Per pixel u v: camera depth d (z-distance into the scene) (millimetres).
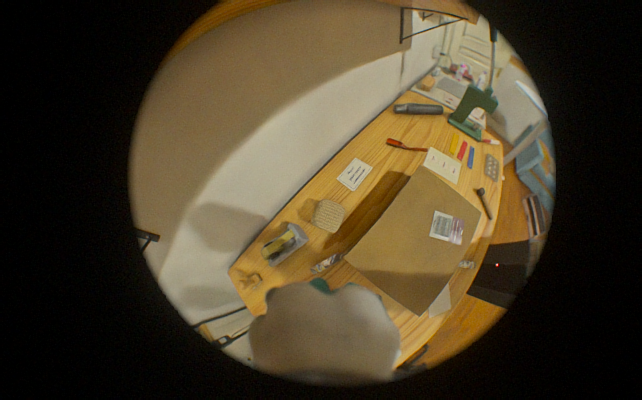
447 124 465
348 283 152
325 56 221
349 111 407
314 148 389
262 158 268
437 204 264
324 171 440
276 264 307
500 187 295
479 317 422
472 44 724
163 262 105
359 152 455
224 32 73
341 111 379
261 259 326
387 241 249
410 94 595
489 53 627
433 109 460
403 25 277
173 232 133
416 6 160
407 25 292
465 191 327
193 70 76
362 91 390
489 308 426
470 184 333
